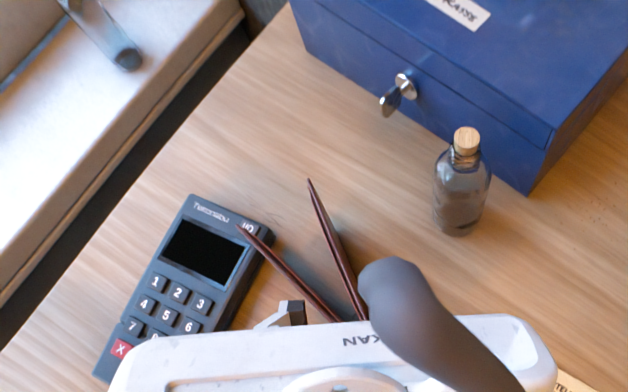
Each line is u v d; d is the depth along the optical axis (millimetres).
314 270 309
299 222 312
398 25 238
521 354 184
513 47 240
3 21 434
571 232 325
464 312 313
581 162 331
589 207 328
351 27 265
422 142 324
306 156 317
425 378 172
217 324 282
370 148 321
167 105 508
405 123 325
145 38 473
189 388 153
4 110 454
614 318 321
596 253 324
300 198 314
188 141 312
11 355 289
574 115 252
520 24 242
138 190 306
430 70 258
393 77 288
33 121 455
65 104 459
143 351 164
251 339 179
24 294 507
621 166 334
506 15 242
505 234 321
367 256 313
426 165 322
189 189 309
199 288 282
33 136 454
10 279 463
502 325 208
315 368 168
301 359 171
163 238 284
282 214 312
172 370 156
